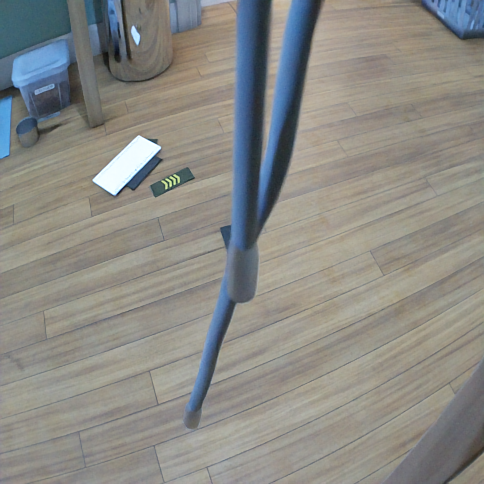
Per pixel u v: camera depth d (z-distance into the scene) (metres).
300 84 0.163
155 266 0.877
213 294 0.844
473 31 1.465
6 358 0.749
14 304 0.817
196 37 1.377
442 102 1.218
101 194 0.984
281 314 0.821
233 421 0.707
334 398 0.729
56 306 0.819
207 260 0.887
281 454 0.676
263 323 0.811
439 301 0.835
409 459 0.382
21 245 0.900
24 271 0.862
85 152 1.065
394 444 0.679
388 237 0.925
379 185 1.011
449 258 0.895
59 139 1.096
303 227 0.937
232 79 1.236
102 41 1.311
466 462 0.292
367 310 0.826
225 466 0.664
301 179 1.015
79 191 0.990
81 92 1.214
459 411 0.294
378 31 1.444
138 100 1.182
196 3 1.370
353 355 0.774
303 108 1.165
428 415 0.705
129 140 1.088
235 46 1.343
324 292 0.848
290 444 0.685
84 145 1.080
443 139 1.118
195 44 1.351
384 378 0.748
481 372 0.264
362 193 0.995
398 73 1.291
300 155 1.060
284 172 0.187
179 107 1.161
